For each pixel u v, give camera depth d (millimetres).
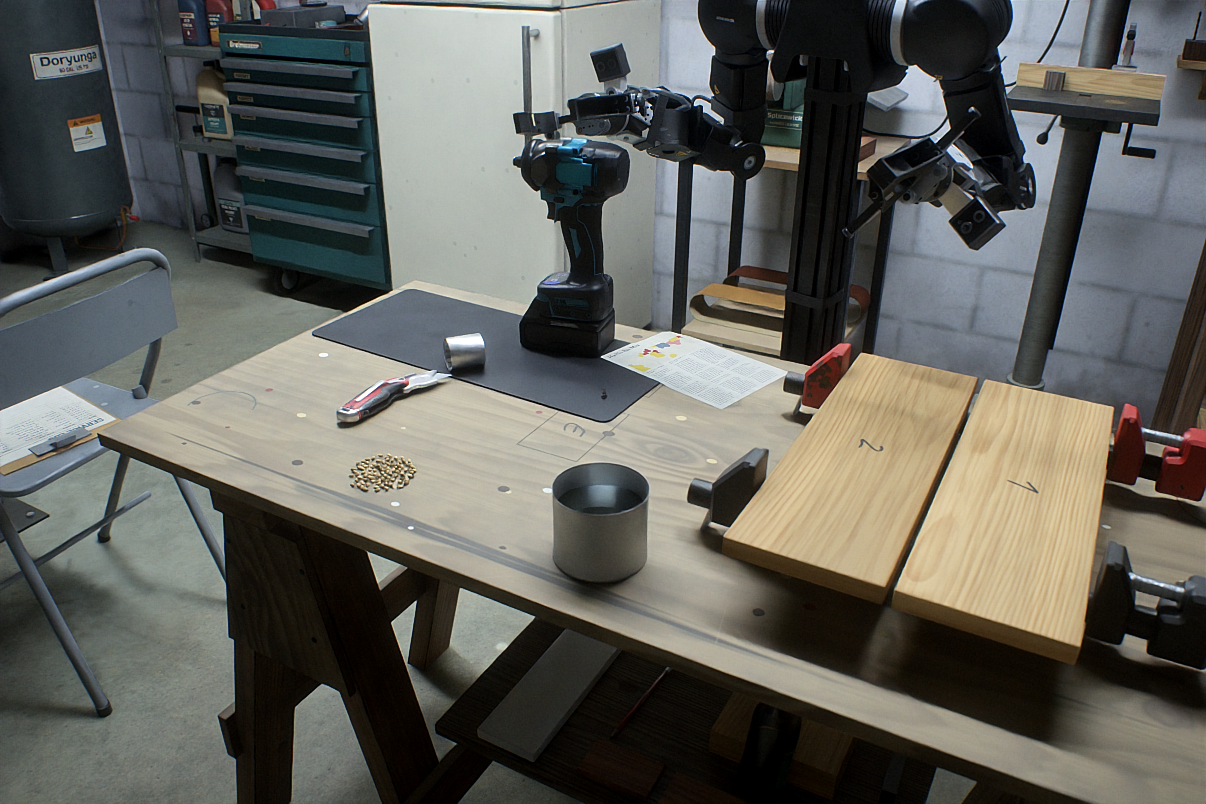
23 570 1576
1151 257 2432
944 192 1009
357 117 2922
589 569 855
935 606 731
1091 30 2061
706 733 1270
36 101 3398
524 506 972
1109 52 2065
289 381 1228
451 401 1180
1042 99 1920
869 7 1136
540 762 1225
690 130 1375
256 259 3450
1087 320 2576
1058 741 691
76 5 3399
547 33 2318
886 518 832
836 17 1159
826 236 1304
